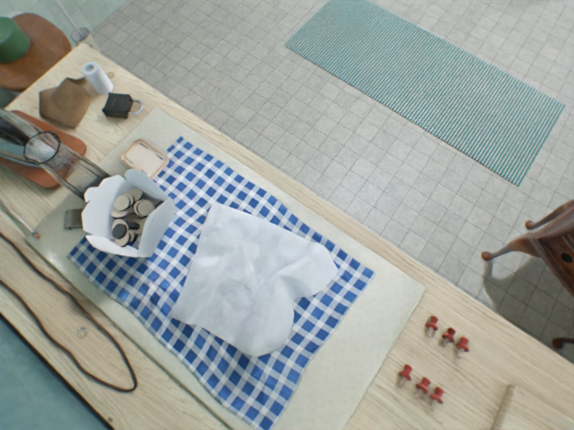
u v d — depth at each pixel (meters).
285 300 0.637
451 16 1.996
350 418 0.603
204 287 0.638
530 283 1.449
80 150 0.782
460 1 2.038
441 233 1.536
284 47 1.935
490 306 1.420
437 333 0.649
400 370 0.628
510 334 0.645
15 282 0.700
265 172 0.777
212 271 0.653
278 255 0.683
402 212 1.575
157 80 1.874
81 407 0.623
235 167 0.771
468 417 0.598
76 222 0.723
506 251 1.332
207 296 0.635
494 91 1.793
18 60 1.360
